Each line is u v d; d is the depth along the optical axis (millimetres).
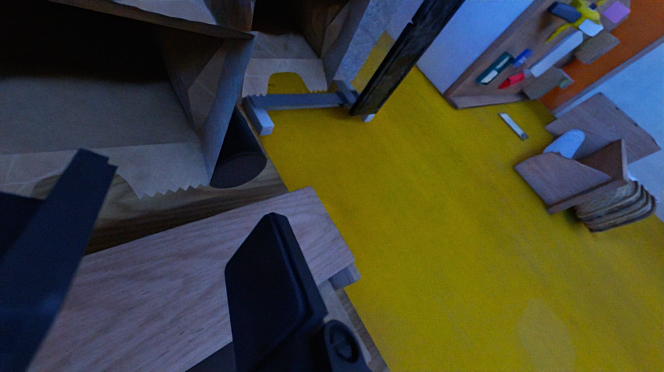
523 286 608
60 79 139
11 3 149
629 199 822
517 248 690
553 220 905
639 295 897
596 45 1498
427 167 702
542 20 883
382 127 706
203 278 212
